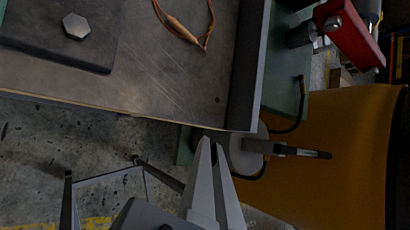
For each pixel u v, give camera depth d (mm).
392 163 701
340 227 836
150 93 262
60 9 181
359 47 462
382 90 885
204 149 167
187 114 298
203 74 315
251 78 312
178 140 812
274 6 631
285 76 676
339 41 450
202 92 314
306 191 919
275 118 1158
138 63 251
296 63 721
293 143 992
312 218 941
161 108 272
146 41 257
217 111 334
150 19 259
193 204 104
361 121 805
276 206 1122
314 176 882
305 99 768
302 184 931
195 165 148
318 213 899
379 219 721
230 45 350
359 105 855
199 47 298
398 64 3962
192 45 301
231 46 352
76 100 210
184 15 291
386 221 717
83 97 214
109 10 207
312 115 988
